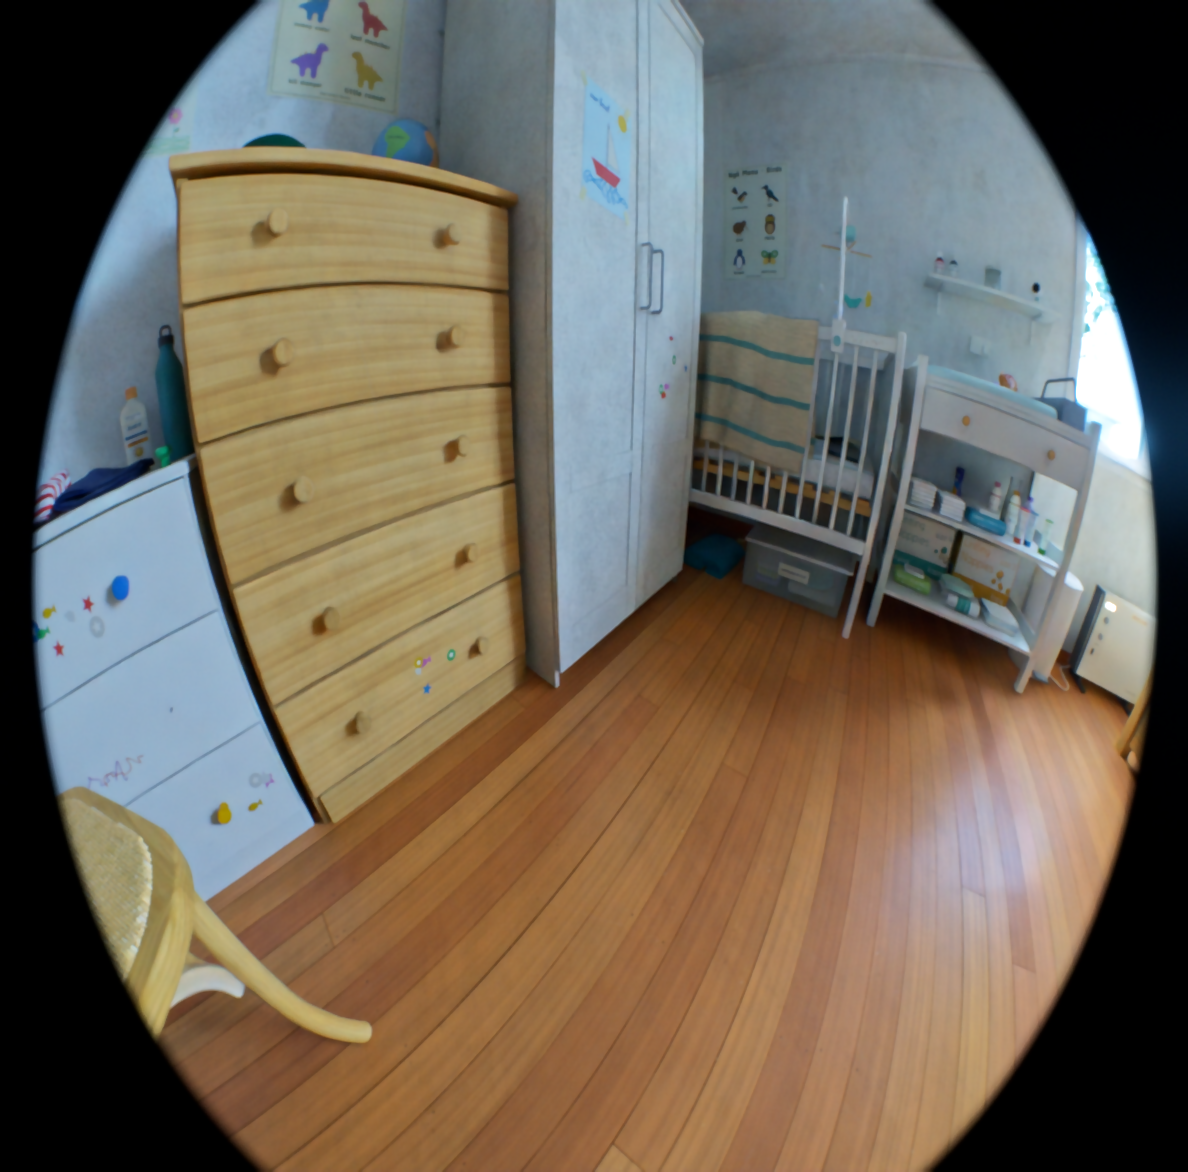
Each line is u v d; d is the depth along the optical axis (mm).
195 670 425
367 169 445
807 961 501
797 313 1684
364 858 650
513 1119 337
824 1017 415
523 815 787
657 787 854
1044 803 560
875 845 656
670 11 704
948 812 665
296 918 505
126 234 278
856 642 1317
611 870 689
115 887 121
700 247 1195
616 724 1023
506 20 544
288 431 491
